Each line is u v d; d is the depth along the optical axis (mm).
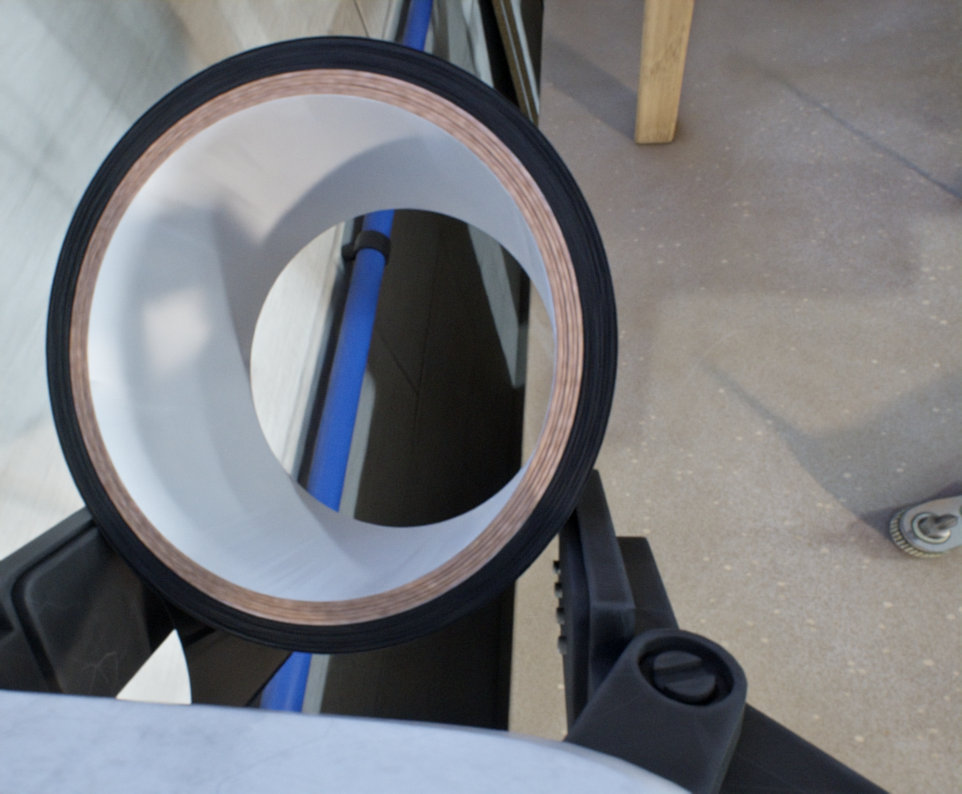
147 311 99
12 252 179
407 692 552
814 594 234
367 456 458
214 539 94
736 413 274
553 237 73
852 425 259
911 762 204
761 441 266
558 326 73
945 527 212
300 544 107
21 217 181
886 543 235
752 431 269
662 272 319
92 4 208
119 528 88
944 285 276
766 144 339
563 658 90
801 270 298
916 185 303
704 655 60
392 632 80
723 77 371
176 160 86
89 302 88
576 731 50
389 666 504
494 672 1032
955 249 282
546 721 238
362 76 78
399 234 538
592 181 361
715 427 274
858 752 209
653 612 72
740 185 331
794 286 295
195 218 98
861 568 234
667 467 271
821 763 52
